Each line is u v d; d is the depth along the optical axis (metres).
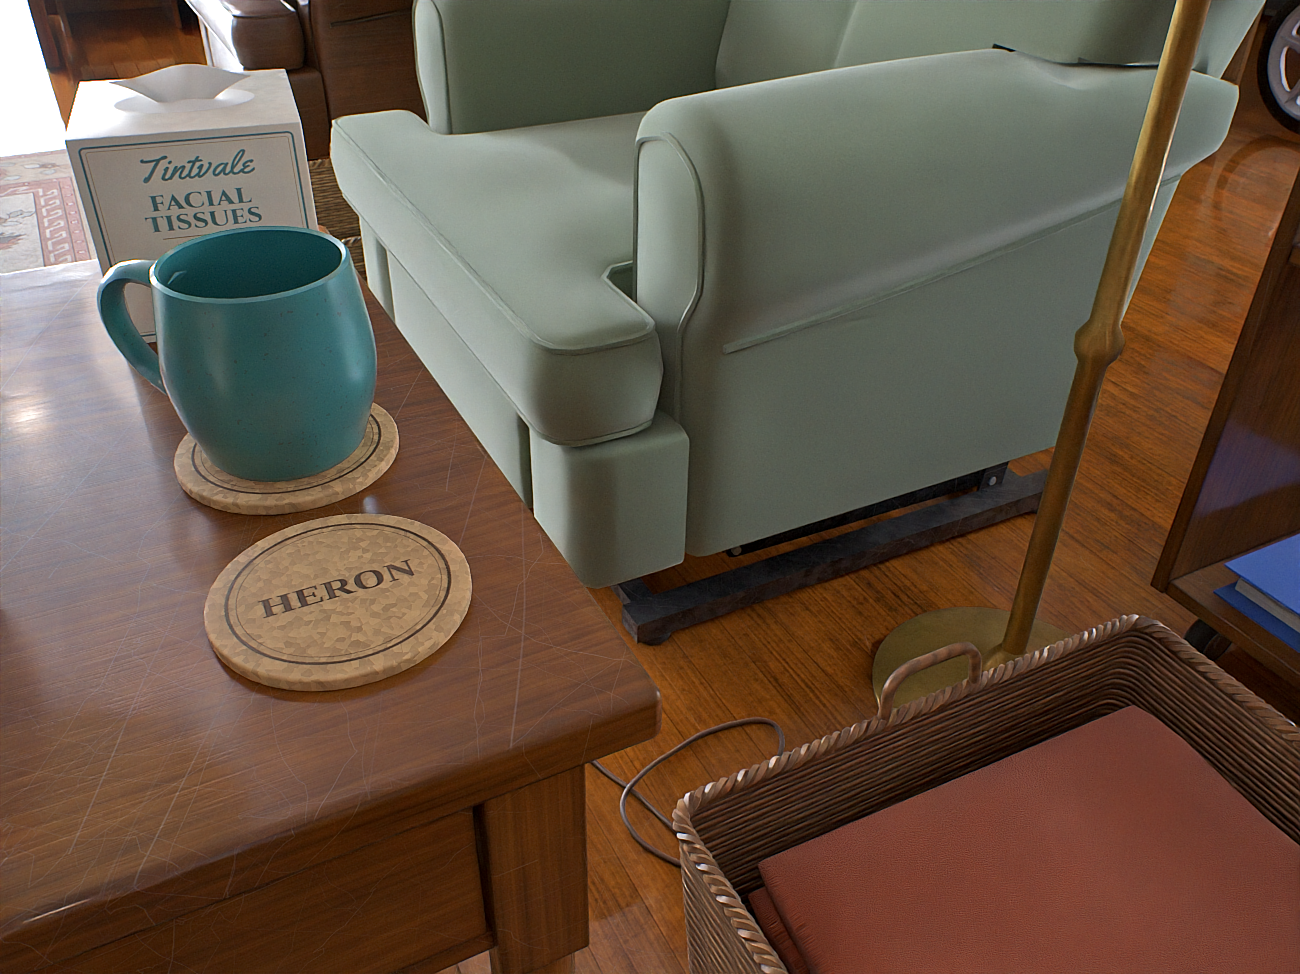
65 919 0.315
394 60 2.212
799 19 1.445
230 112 0.575
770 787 0.793
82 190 0.548
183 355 0.440
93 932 0.322
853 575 1.396
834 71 1.012
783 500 1.181
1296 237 0.987
